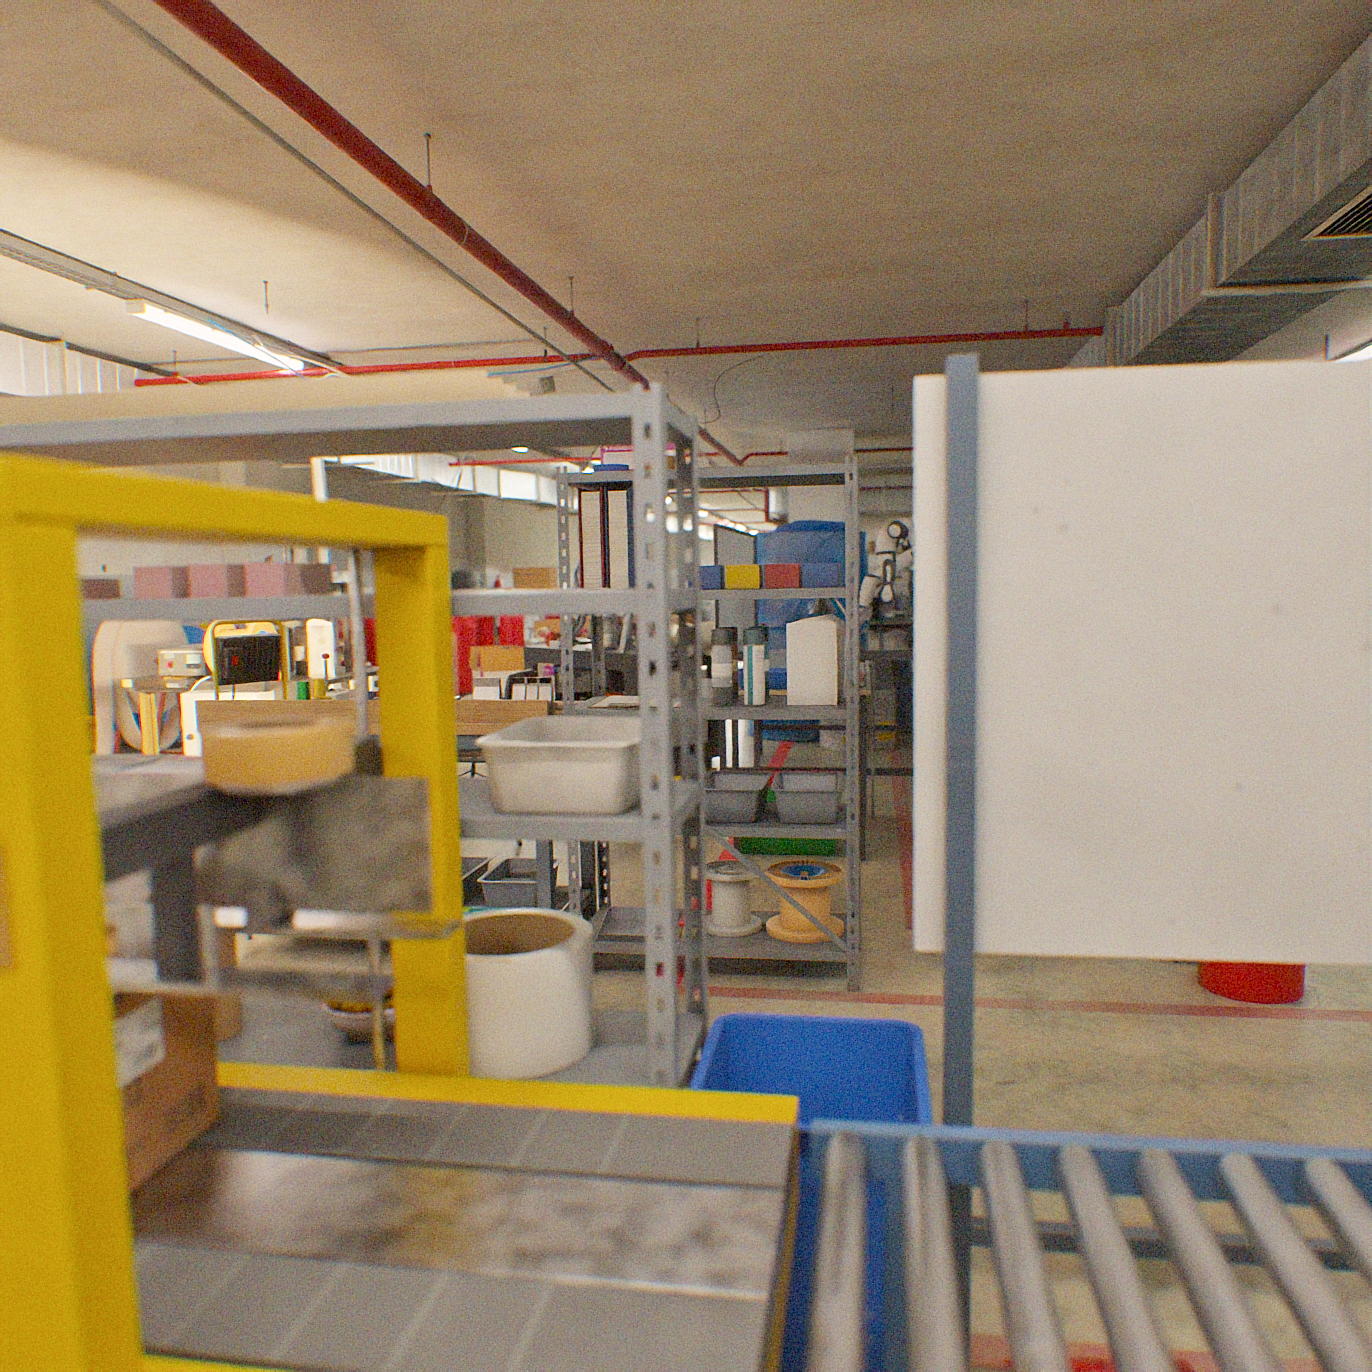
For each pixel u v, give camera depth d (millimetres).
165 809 973
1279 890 1468
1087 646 1477
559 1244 1049
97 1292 765
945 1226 1075
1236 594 1440
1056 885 1515
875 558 15816
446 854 1407
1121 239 4686
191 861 1024
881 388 8360
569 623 3342
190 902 1022
